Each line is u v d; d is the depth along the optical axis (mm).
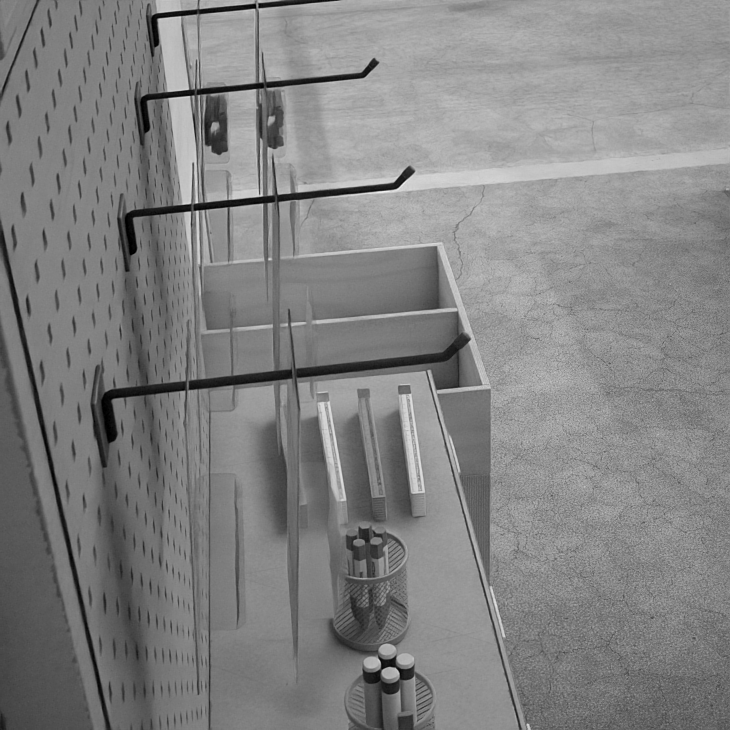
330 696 1309
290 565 839
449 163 4601
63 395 641
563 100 5060
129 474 869
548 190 4372
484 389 1987
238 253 4091
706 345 3498
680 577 2730
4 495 566
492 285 3836
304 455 1659
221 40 5890
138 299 1016
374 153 4709
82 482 671
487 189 4402
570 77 5270
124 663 758
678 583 2715
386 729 1165
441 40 5739
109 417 748
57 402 621
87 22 863
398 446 1665
